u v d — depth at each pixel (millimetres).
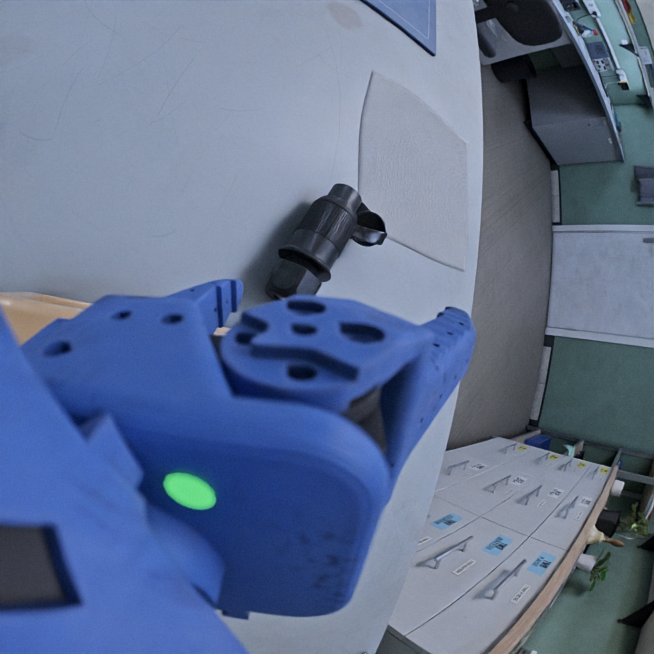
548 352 2595
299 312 51
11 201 112
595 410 2179
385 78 248
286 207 209
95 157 137
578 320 2411
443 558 713
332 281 236
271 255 207
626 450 1874
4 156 103
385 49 247
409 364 50
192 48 154
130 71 136
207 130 172
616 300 2142
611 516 963
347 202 202
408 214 275
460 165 319
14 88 94
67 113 121
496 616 472
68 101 119
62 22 97
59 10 91
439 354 70
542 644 615
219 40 163
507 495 1123
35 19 83
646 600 618
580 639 574
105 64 125
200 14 150
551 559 660
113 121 138
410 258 282
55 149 122
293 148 207
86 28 109
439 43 295
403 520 319
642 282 1954
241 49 173
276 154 200
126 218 153
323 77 213
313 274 194
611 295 2181
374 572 304
